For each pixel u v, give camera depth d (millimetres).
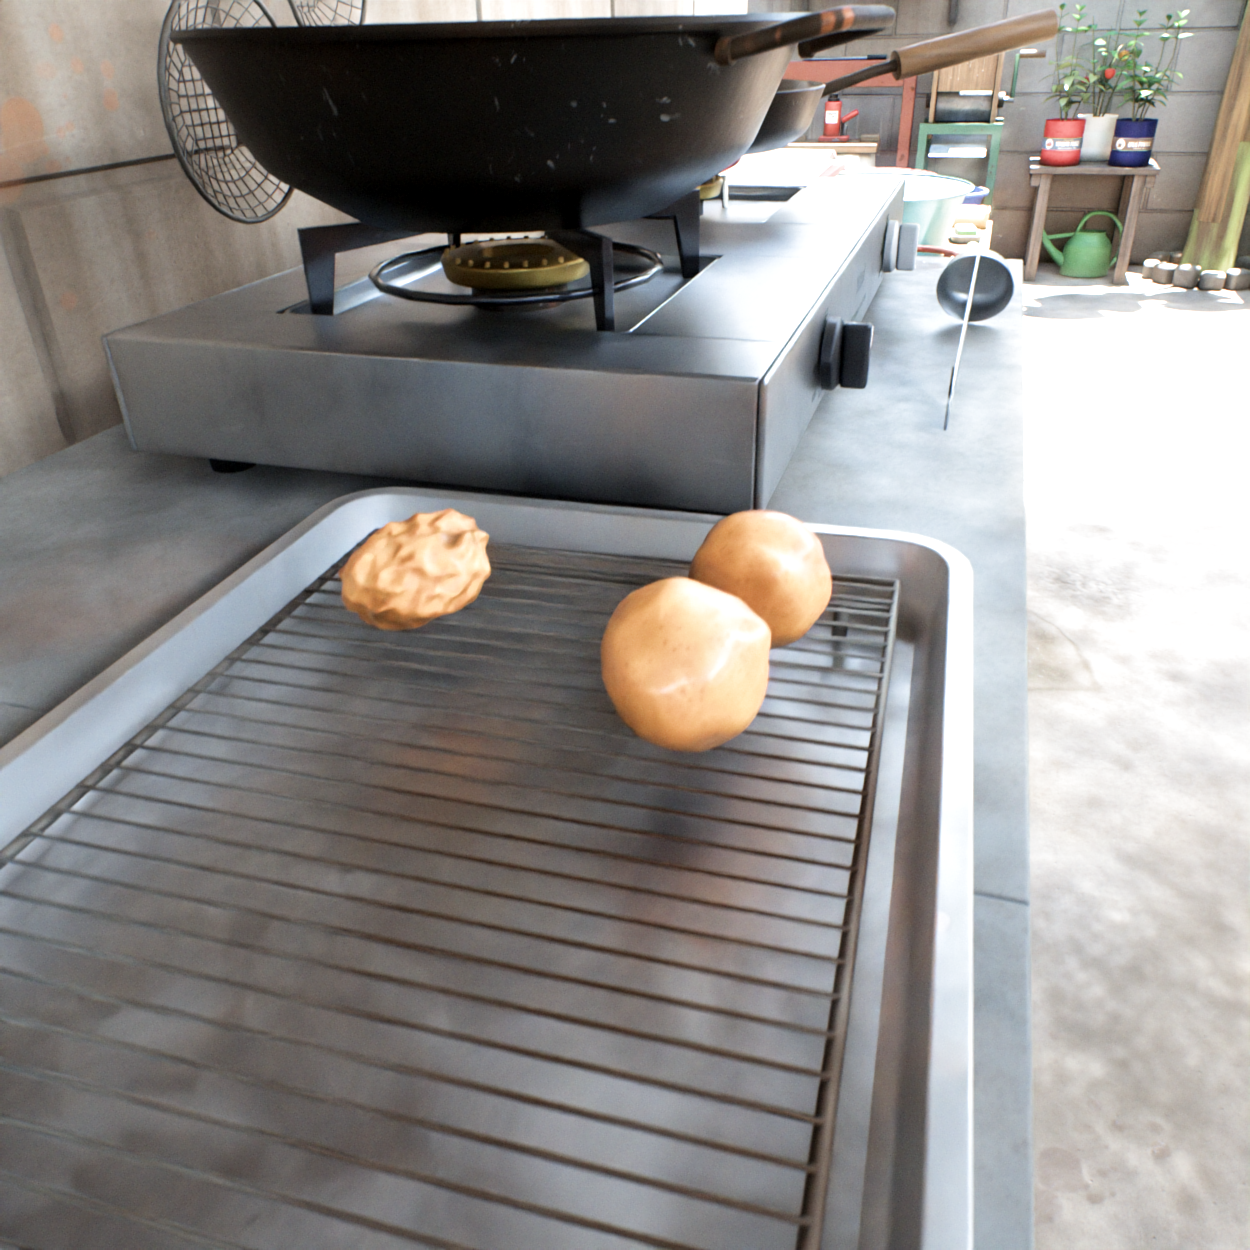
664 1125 239
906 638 422
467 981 276
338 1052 234
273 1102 246
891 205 900
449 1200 225
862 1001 267
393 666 414
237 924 296
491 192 497
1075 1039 1196
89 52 670
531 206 515
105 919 272
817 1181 206
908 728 369
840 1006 243
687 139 509
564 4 1356
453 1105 244
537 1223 220
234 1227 221
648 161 504
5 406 646
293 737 374
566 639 429
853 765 352
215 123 733
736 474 480
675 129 499
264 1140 238
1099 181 4674
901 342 816
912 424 652
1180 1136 1090
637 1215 221
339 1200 225
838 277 636
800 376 541
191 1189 228
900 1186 218
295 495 577
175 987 277
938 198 2463
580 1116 220
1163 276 4419
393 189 501
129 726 366
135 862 319
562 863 314
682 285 679
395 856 319
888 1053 252
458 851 320
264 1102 246
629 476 498
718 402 466
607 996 271
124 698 363
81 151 674
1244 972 1273
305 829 301
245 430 555
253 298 623
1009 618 440
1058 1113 1117
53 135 653
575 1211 222
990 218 4880
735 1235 217
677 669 301
